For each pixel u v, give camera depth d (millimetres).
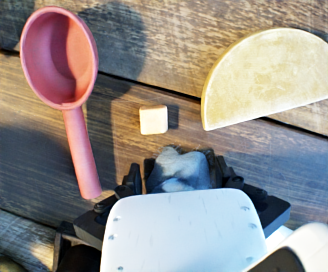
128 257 142
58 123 275
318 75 219
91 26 246
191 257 135
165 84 258
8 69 262
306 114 257
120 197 217
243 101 228
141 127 257
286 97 225
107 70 257
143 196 203
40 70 244
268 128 264
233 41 243
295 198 284
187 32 243
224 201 184
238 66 221
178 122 268
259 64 219
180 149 271
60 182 295
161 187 251
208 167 268
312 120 258
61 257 308
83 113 271
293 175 276
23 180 298
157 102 263
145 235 156
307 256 64
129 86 261
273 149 270
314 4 227
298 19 233
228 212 171
